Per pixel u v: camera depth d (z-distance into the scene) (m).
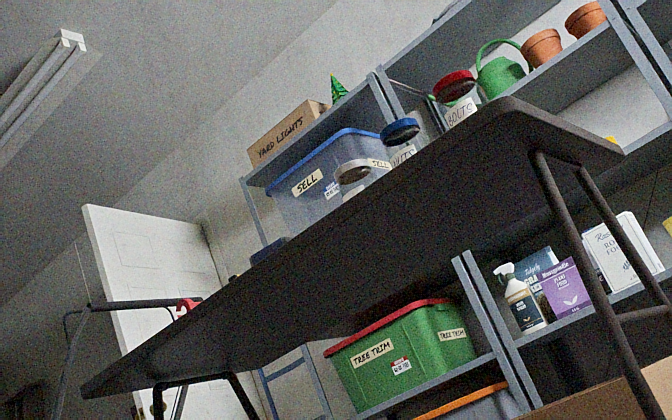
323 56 3.783
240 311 1.441
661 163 2.631
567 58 2.501
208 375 1.863
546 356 2.954
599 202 1.329
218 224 4.225
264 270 1.279
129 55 3.512
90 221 3.498
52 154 4.046
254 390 3.932
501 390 2.691
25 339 5.515
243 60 3.908
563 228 1.099
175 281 3.819
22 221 4.616
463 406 2.706
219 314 1.403
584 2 2.927
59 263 5.270
